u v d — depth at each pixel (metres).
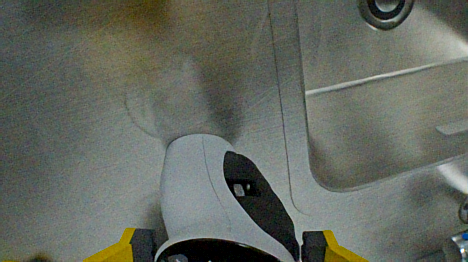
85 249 0.318
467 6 0.519
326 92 0.524
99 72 0.261
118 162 0.291
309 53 0.502
